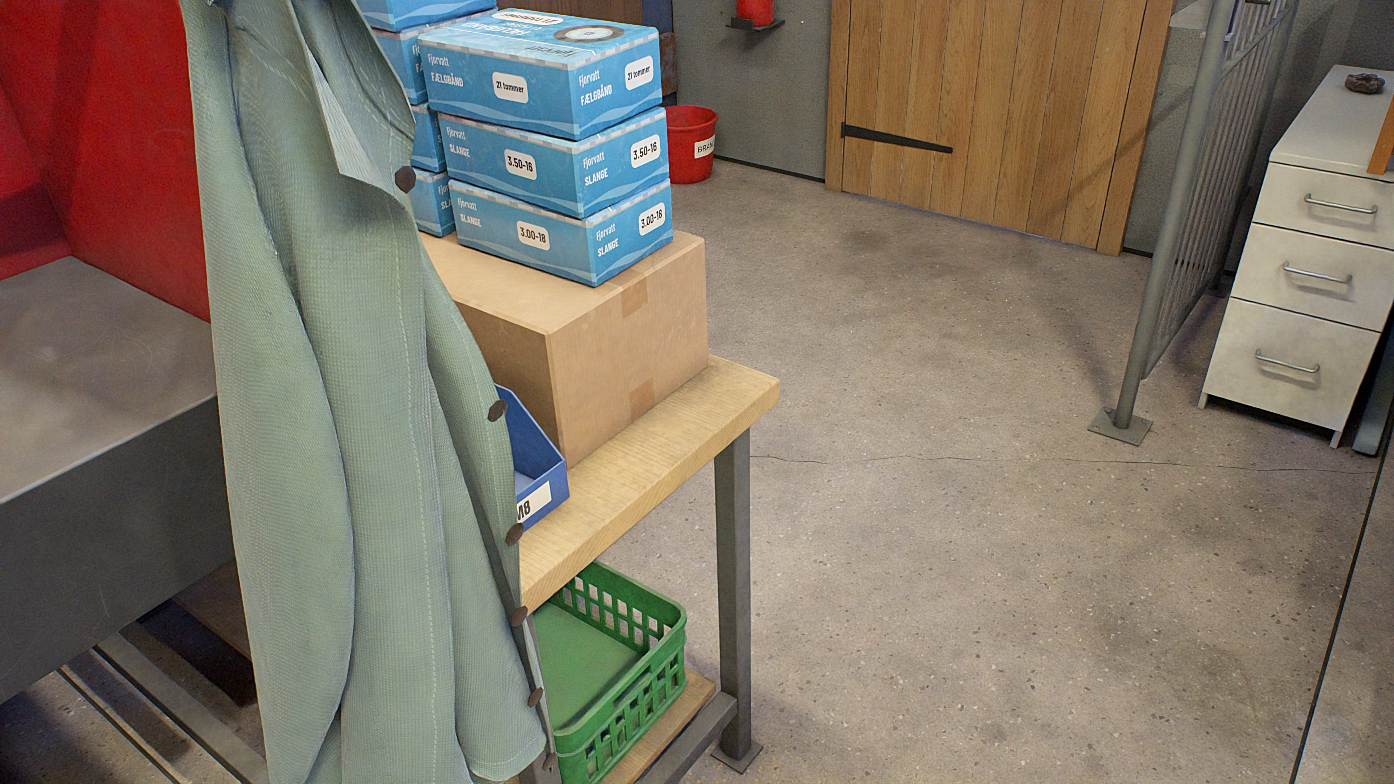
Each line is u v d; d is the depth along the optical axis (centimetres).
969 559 221.3
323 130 51.8
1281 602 207.5
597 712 144.9
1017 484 242.7
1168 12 300.3
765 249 358.7
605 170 114.4
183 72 60.7
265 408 56.0
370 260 56.7
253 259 52.6
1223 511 231.9
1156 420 263.0
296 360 54.8
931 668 196.0
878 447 257.1
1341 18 279.4
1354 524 226.7
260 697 71.1
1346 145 228.0
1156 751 178.5
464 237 129.6
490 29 117.4
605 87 110.6
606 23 118.0
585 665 173.1
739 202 395.9
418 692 68.4
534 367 115.4
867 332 306.6
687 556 225.2
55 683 200.2
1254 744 179.0
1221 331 252.1
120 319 76.4
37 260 84.9
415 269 58.2
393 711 68.9
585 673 171.6
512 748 80.4
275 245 56.1
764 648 201.7
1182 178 222.0
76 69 69.5
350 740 72.4
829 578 217.8
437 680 68.6
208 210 52.4
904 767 177.4
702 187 410.4
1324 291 233.4
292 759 71.3
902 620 206.8
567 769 146.8
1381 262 223.6
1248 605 207.1
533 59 107.6
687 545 228.2
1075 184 341.8
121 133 69.8
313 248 54.1
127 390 67.7
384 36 120.4
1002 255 348.3
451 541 69.2
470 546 70.8
